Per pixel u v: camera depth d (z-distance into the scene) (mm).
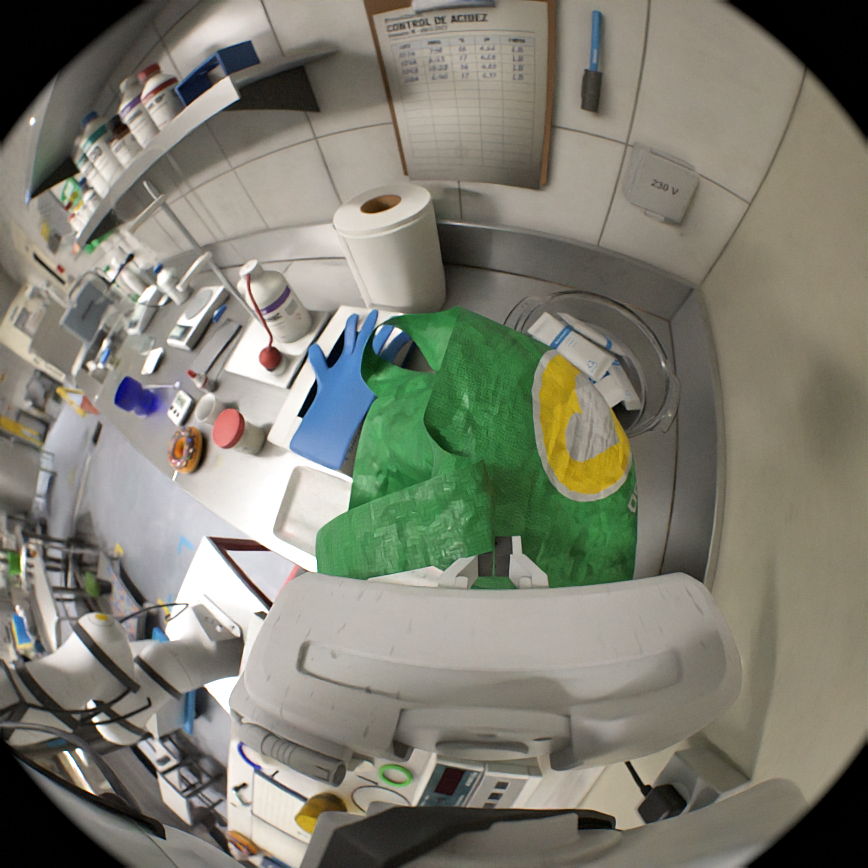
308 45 126
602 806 135
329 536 178
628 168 231
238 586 521
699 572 232
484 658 84
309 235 525
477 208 404
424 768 270
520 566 135
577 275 445
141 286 720
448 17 91
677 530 307
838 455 84
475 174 330
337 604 111
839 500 76
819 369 108
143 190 352
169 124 108
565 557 250
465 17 89
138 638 988
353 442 367
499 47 126
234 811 197
